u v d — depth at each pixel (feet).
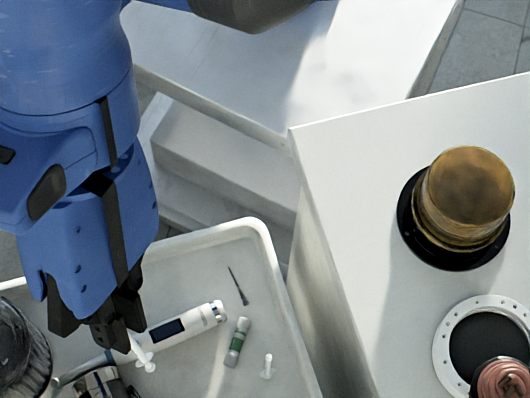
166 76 3.845
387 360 3.013
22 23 1.385
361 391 3.423
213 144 5.342
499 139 3.438
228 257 3.237
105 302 1.943
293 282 4.320
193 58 3.910
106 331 2.011
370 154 3.283
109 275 1.877
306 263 3.814
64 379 2.865
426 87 5.840
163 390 2.993
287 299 3.180
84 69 1.515
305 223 3.588
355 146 3.280
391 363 3.013
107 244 1.827
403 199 3.229
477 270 3.218
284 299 3.174
